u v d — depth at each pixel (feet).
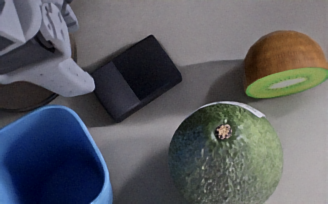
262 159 1.389
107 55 1.733
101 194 1.311
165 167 1.649
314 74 1.557
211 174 1.370
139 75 1.671
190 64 1.710
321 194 1.605
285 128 1.651
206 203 1.446
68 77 1.258
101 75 1.678
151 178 1.645
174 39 1.730
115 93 1.664
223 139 1.338
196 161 1.376
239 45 1.713
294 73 1.526
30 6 1.093
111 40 1.743
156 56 1.680
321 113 1.654
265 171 1.403
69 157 1.616
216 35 1.725
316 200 1.602
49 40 1.137
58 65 1.210
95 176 1.646
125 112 1.651
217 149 1.334
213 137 1.340
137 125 1.681
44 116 1.393
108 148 1.671
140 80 1.667
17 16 1.080
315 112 1.655
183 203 1.624
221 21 1.733
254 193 1.421
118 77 1.674
